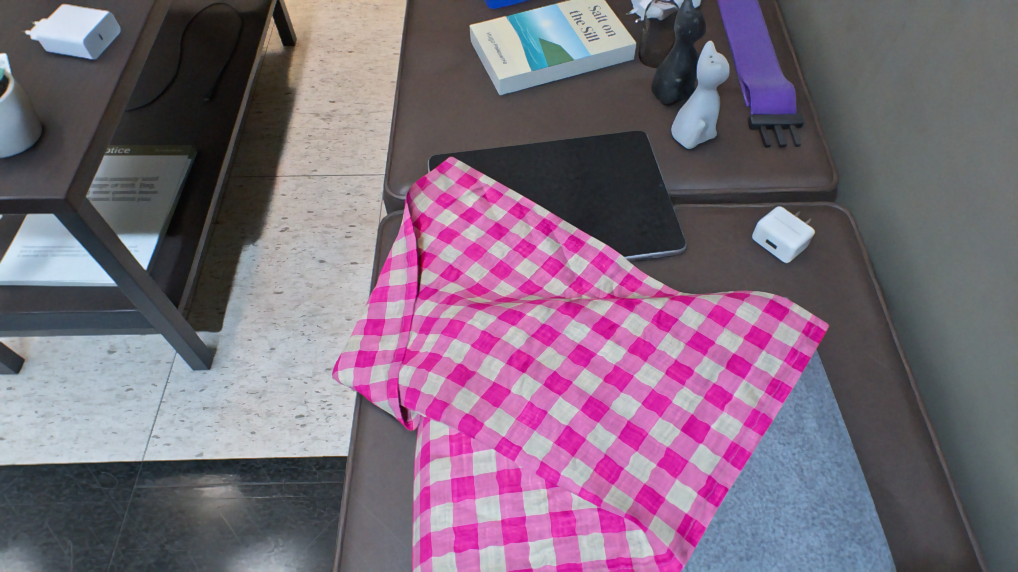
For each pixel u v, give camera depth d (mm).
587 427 523
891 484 555
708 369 558
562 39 838
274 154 1398
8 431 1076
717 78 688
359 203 1322
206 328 1172
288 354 1141
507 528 490
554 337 572
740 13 891
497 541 486
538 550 481
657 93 800
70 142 786
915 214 661
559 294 649
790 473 512
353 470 573
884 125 714
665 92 792
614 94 817
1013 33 534
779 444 524
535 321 580
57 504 1012
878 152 726
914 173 662
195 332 1079
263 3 1446
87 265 1058
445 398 546
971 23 581
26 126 763
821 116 859
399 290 648
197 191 1157
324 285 1217
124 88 855
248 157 1394
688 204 727
